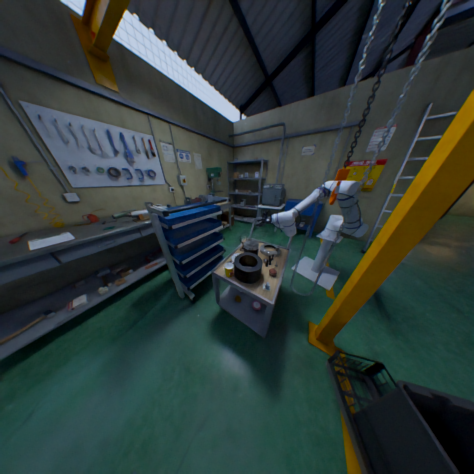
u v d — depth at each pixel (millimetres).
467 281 1597
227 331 1098
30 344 1025
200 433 658
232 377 843
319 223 2975
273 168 3058
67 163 1201
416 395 454
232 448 620
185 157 2264
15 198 1037
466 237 2759
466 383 808
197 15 1647
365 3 2253
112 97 1325
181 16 1605
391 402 489
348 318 790
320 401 749
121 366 898
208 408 730
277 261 1105
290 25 2132
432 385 802
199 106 2261
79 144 1217
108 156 1424
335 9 2044
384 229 573
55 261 902
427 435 385
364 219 2488
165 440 641
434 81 1577
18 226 1077
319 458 596
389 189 2147
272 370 872
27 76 963
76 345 1015
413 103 1714
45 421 695
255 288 835
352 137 2145
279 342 1021
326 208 2774
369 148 2087
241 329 1112
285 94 3631
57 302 1186
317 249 2353
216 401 752
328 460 592
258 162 3144
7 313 1091
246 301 1180
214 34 1879
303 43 2366
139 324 1159
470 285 1538
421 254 2167
